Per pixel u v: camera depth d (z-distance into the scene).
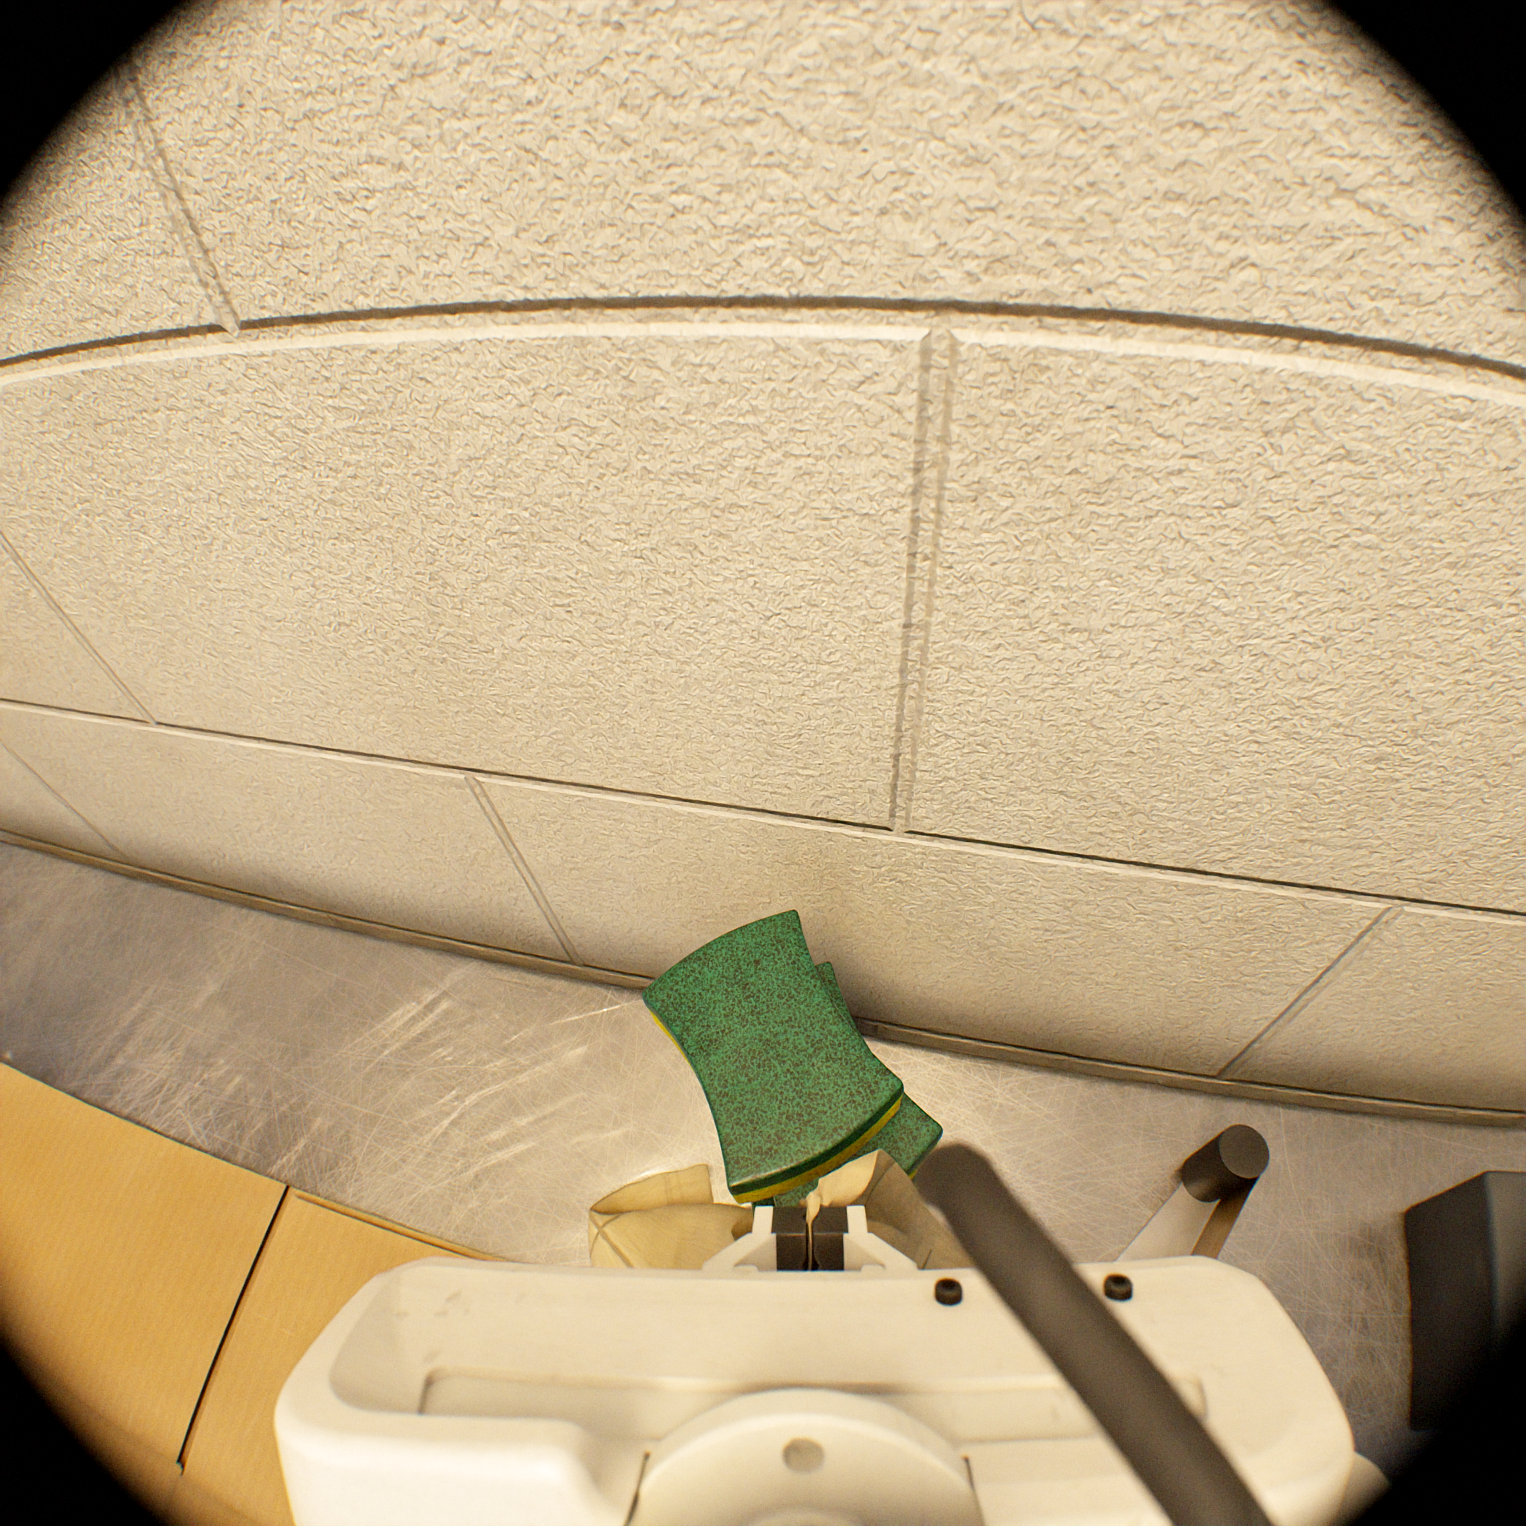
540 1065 0.464
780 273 0.180
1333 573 0.202
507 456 0.236
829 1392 0.120
